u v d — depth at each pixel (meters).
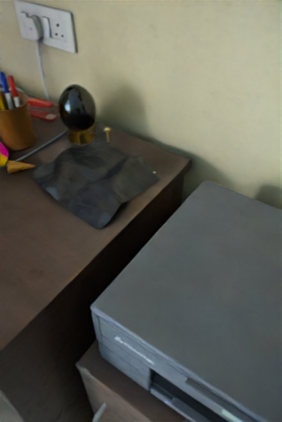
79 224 0.660
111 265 0.697
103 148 0.813
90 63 0.863
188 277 0.545
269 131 0.701
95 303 0.515
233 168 0.801
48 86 1.001
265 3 0.576
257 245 0.587
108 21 0.766
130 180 0.718
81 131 0.810
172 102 0.792
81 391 0.827
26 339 0.558
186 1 0.647
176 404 0.524
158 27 0.708
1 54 1.038
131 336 0.486
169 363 0.465
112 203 0.666
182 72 0.735
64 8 0.812
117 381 0.596
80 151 0.800
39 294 0.560
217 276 0.546
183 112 0.790
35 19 0.857
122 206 0.692
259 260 0.567
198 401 0.526
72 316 0.650
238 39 0.634
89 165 0.758
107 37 0.791
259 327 0.490
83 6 0.780
